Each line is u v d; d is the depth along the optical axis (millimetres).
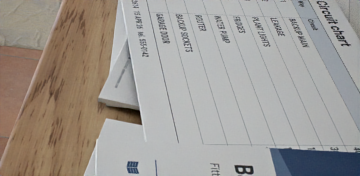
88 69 454
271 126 413
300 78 454
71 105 424
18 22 1994
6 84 1776
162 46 463
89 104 427
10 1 2075
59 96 429
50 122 410
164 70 443
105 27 494
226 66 454
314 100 437
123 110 426
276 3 525
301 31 499
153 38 469
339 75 462
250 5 518
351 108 436
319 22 511
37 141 396
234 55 465
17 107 1713
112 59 460
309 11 522
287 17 511
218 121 410
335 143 408
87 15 503
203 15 499
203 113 415
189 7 506
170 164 366
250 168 371
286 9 520
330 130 416
